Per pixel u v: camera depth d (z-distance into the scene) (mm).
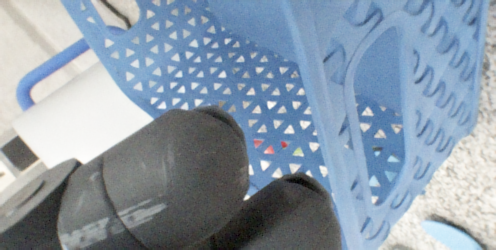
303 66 151
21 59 734
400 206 259
